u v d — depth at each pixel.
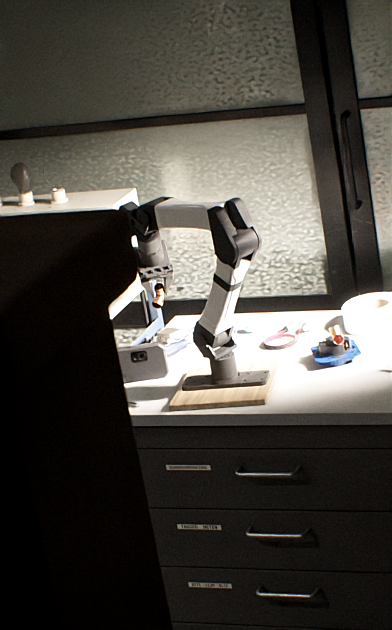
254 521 3.625
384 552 3.536
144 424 3.611
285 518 3.592
